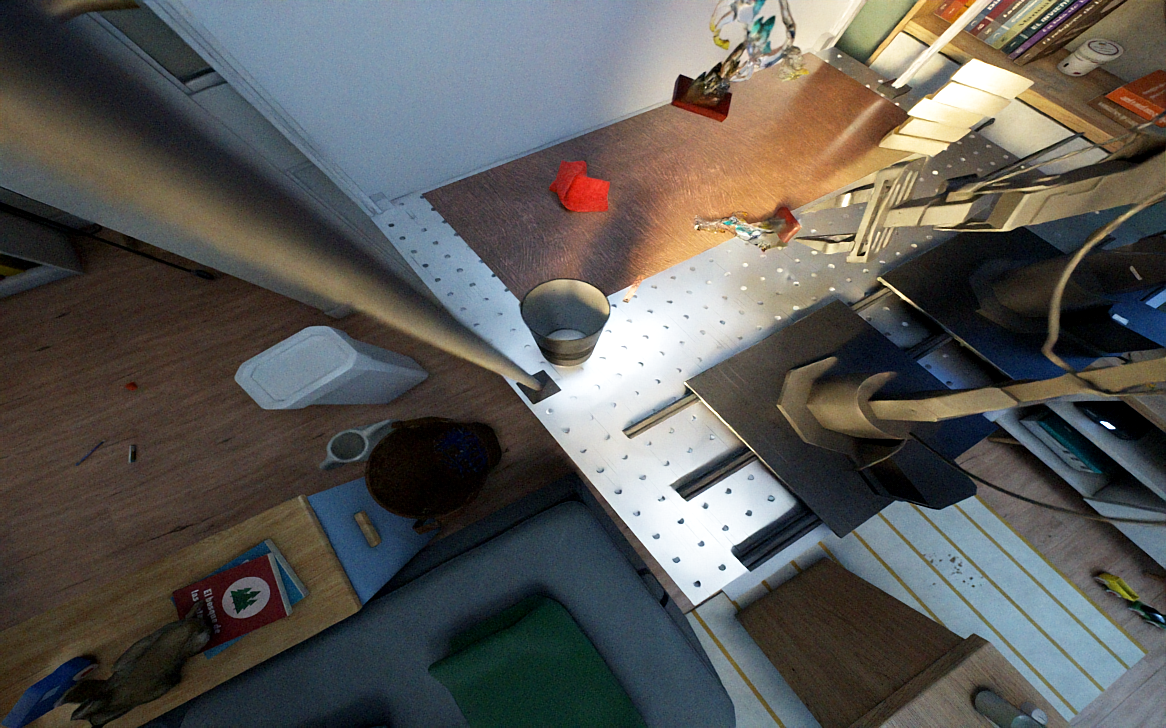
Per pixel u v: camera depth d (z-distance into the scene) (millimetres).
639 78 573
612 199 570
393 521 903
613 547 735
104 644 613
